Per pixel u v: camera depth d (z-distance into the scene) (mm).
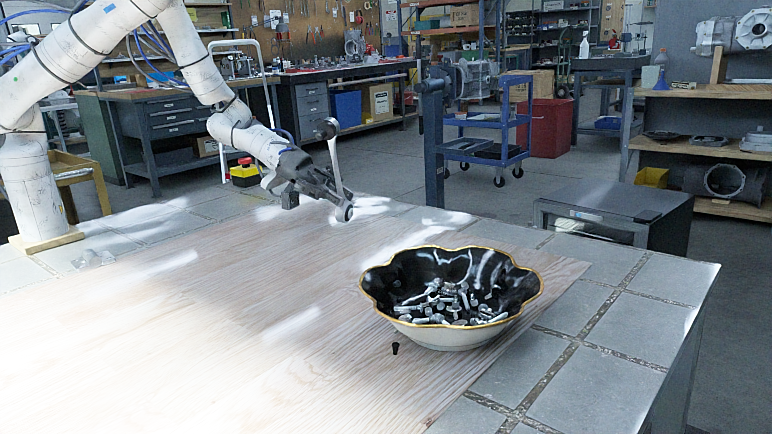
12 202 1093
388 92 6577
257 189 1483
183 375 652
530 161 4866
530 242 998
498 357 651
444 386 602
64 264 1031
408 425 545
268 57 6022
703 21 3027
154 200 4349
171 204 1389
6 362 704
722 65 3011
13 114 1016
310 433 542
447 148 2603
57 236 1140
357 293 835
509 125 3899
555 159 4883
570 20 10294
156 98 4232
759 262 2607
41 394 632
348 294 833
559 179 4235
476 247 807
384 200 1311
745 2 3078
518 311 621
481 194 3971
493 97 9101
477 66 2837
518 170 4293
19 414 599
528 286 700
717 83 2993
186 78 1063
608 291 798
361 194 1374
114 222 1270
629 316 726
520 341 684
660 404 943
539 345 673
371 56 6969
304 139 5586
